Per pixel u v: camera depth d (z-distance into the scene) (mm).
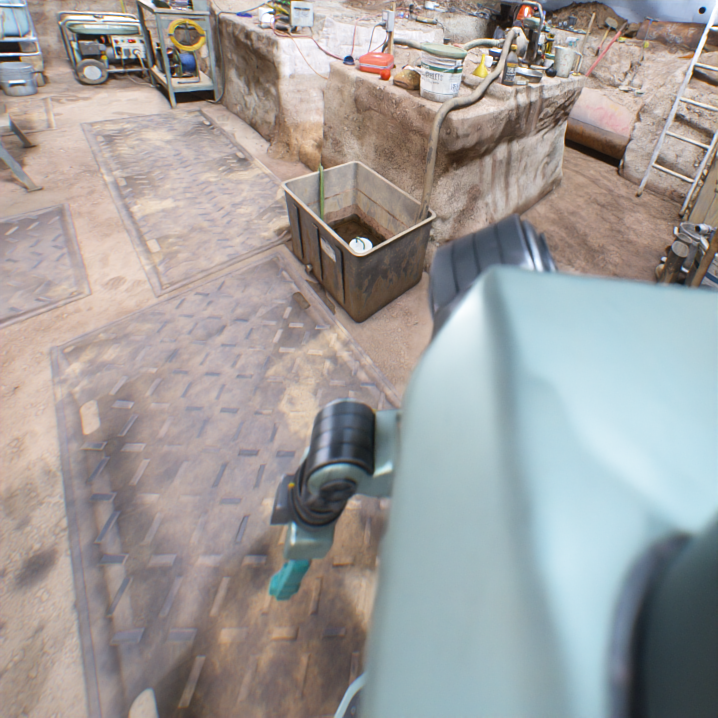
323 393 1316
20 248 1648
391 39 2454
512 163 2405
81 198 2043
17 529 880
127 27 3722
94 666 726
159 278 1640
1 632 744
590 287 180
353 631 832
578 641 75
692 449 115
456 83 1832
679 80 3213
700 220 2540
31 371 1204
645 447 114
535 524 92
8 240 1675
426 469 121
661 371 141
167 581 849
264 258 1868
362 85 2079
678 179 3347
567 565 86
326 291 1755
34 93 3175
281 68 2753
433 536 103
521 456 107
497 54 2781
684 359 148
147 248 1789
